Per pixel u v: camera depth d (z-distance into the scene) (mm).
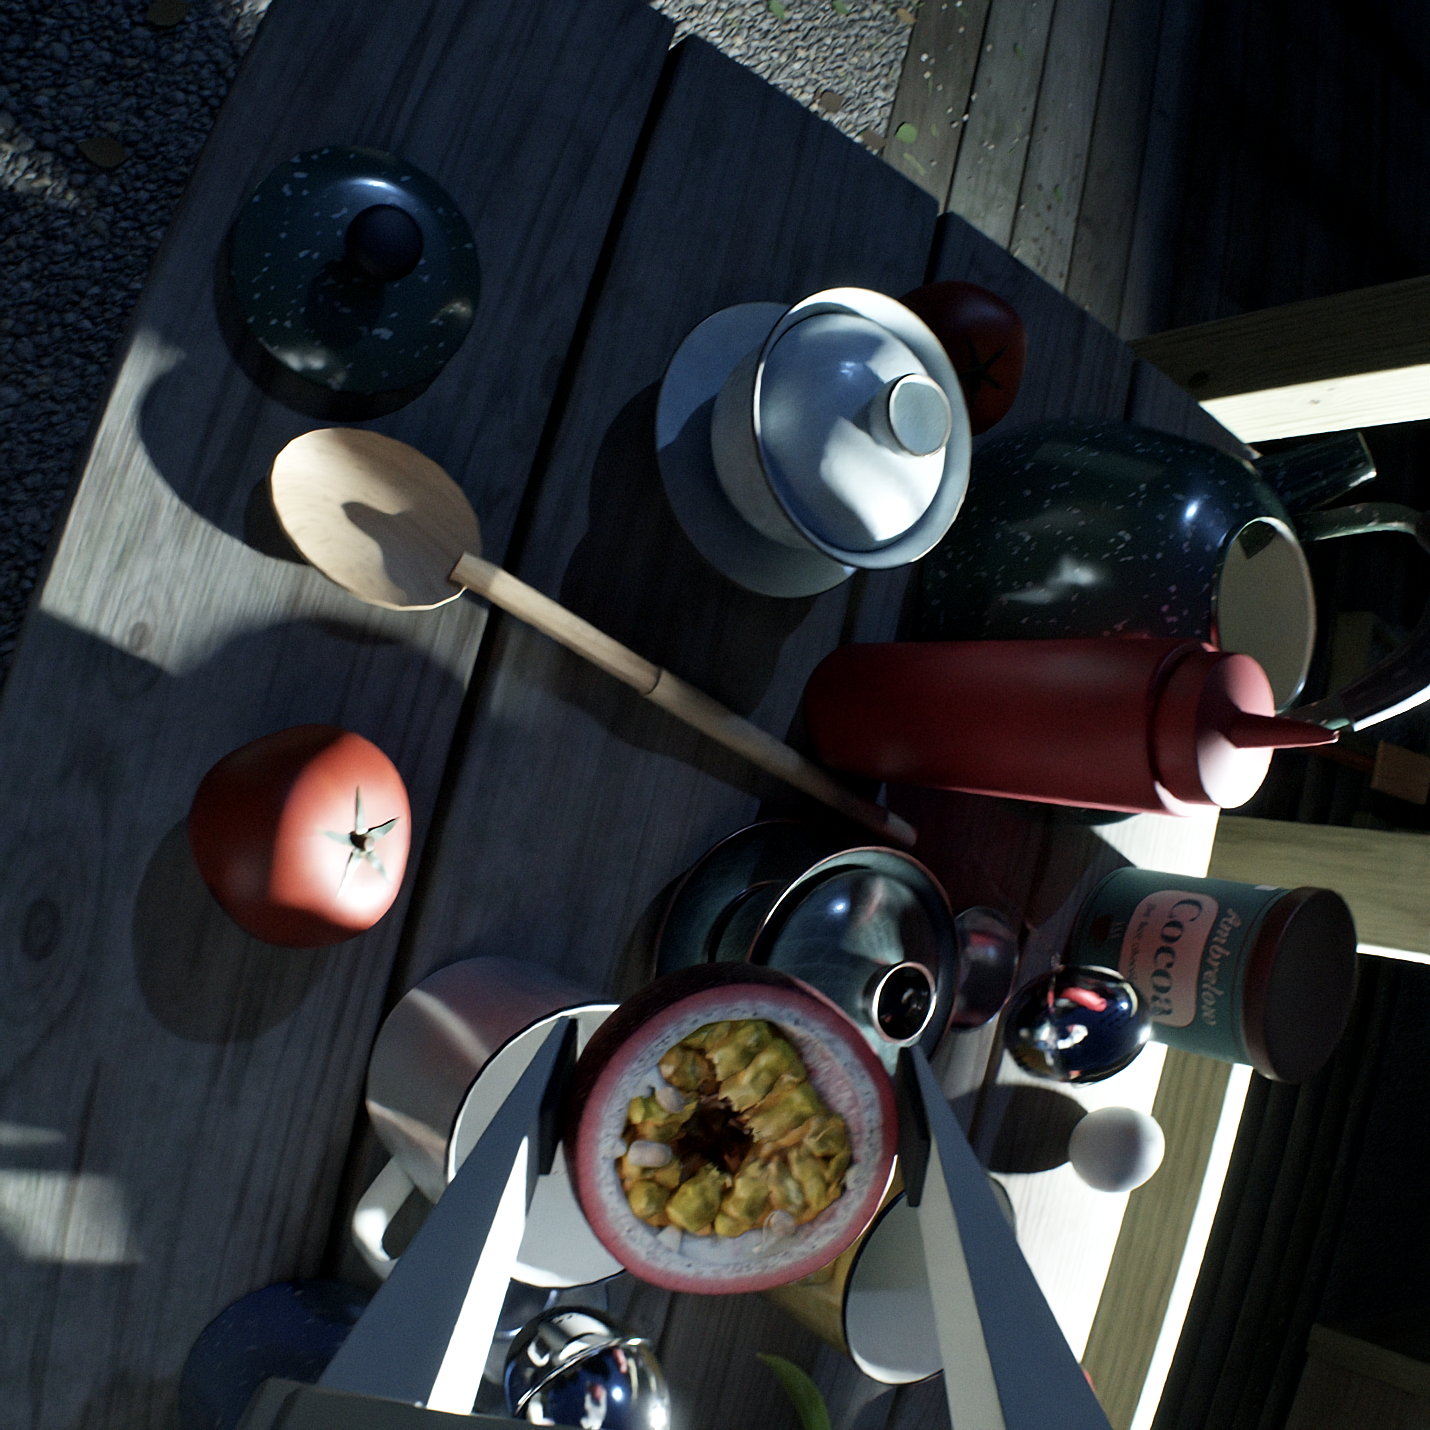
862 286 477
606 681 418
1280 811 2028
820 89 1387
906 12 1462
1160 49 1792
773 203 450
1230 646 567
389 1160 379
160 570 332
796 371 368
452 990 363
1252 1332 2126
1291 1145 2140
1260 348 784
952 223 505
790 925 388
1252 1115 2041
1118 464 458
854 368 372
